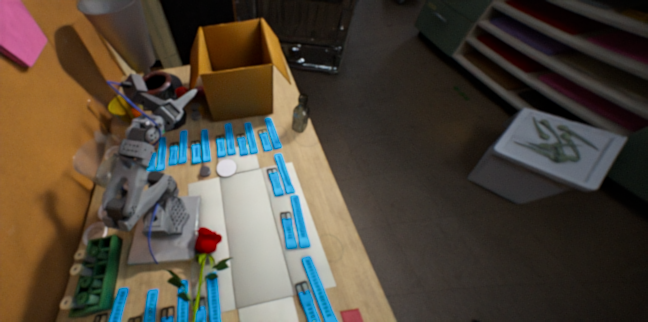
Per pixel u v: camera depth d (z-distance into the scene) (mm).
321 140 1821
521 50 1654
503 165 1357
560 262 1297
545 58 1577
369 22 2658
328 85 2157
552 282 1254
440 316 1195
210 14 2169
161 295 546
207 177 707
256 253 573
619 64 1346
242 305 519
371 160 1686
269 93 750
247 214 629
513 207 1446
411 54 2286
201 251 553
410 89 2035
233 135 789
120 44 728
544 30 1550
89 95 817
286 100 858
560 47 1581
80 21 853
